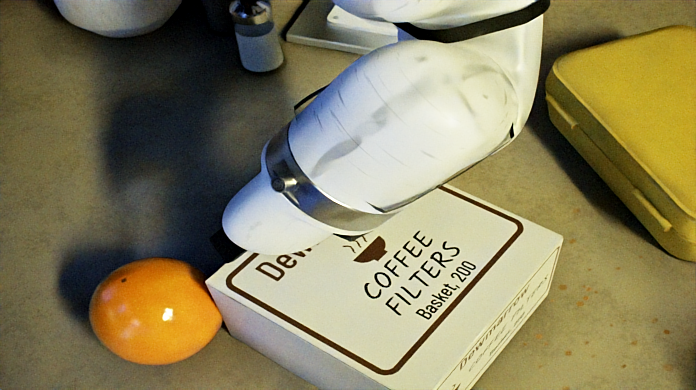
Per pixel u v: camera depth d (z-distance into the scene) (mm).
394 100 375
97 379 562
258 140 710
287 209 422
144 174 688
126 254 633
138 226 651
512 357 563
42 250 638
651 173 586
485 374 555
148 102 747
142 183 681
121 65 783
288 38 790
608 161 630
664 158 588
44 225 654
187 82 763
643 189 598
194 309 526
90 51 798
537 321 581
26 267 627
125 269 536
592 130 636
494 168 680
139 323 514
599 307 587
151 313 515
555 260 547
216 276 514
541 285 555
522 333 575
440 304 495
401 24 448
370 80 381
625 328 575
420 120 373
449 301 497
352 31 787
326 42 779
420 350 475
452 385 494
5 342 584
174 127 724
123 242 640
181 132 720
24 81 772
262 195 430
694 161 585
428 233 532
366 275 511
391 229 535
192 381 559
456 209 544
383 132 379
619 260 614
